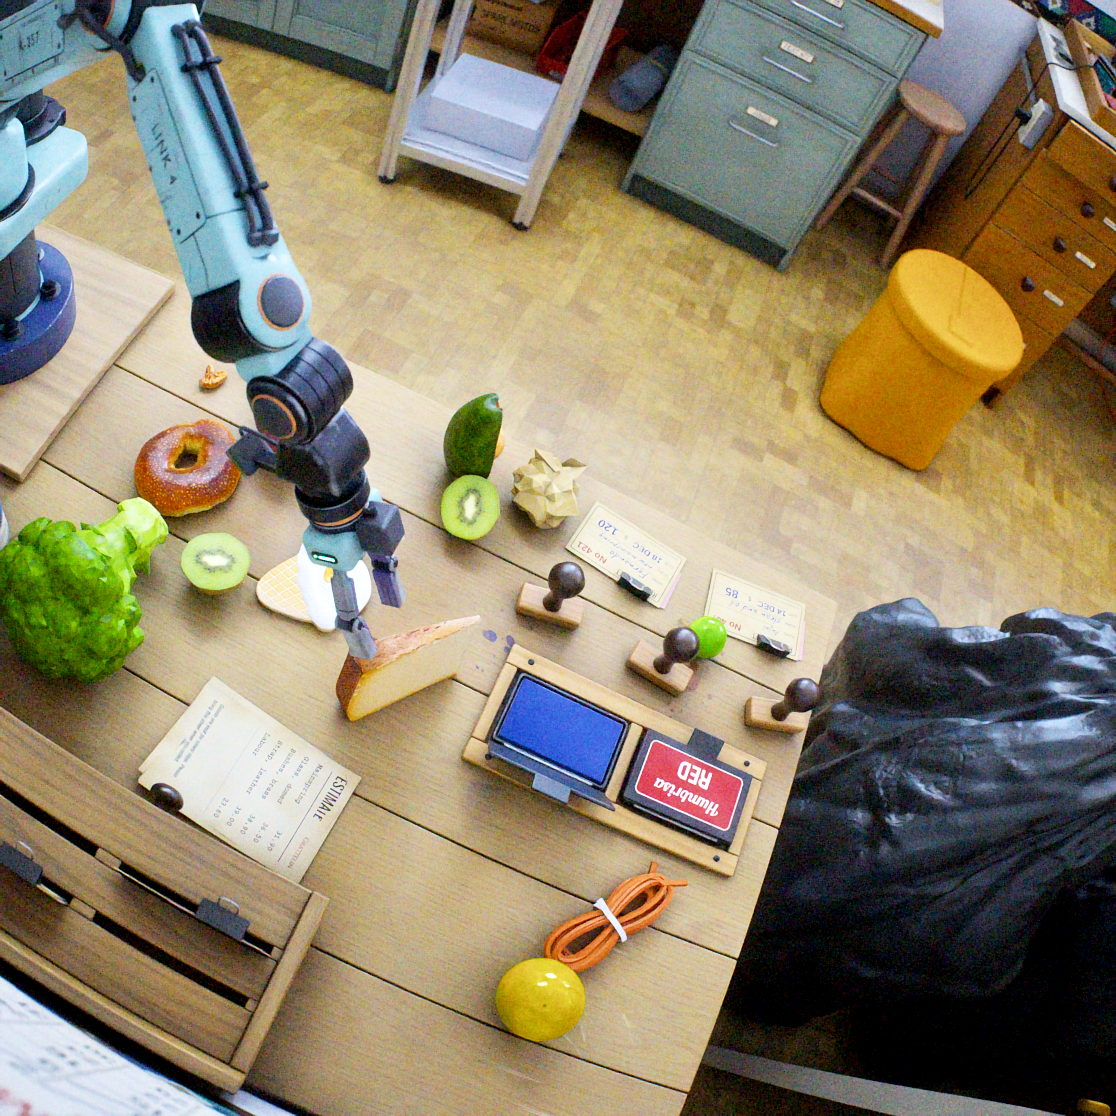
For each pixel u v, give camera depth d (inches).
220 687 29.67
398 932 27.41
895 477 85.36
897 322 76.79
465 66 84.06
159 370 34.96
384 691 29.43
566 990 25.24
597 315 84.81
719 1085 54.12
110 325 34.62
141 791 27.25
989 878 36.36
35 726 27.10
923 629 41.54
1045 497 91.13
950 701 39.34
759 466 81.06
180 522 32.15
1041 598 83.60
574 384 79.90
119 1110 8.87
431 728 31.08
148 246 75.50
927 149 94.86
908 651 41.53
